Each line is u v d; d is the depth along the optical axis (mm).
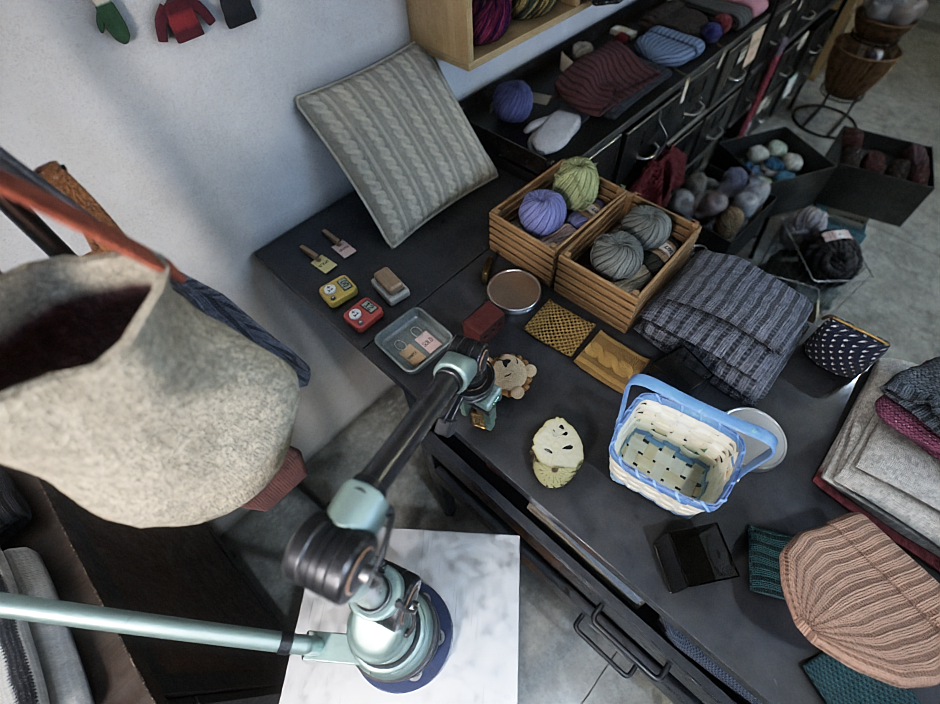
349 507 421
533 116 1429
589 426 875
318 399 1723
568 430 832
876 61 2650
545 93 1503
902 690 626
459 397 679
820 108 3235
